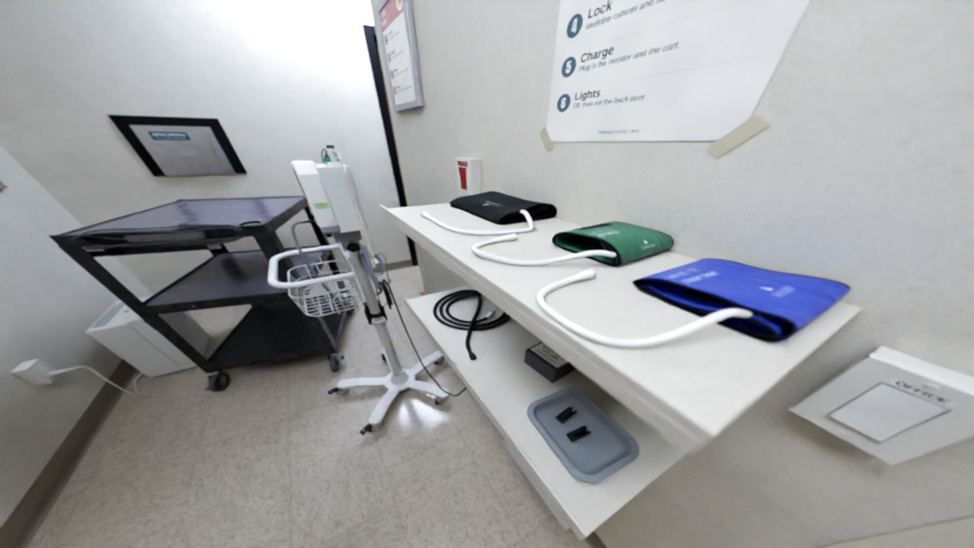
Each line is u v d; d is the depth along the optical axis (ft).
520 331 1.997
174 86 4.839
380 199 7.566
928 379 0.679
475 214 1.718
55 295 4.239
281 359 4.698
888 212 0.704
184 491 3.325
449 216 1.684
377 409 4.052
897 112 0.646
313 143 6.194
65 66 4.243
